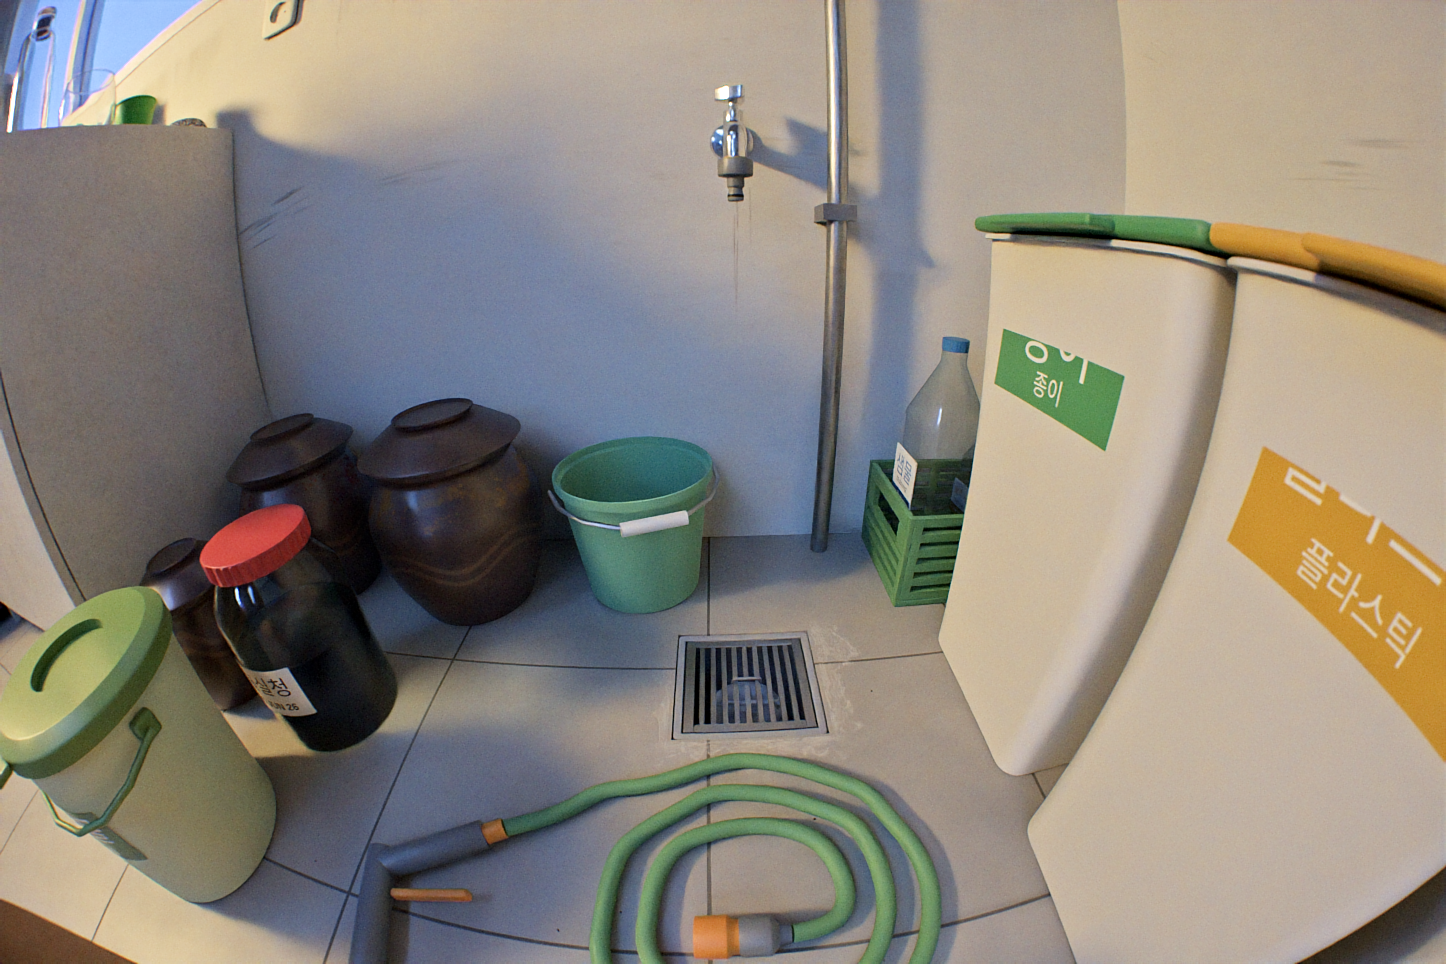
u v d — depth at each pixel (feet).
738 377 2.158
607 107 1.619
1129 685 0.755
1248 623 0.485
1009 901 0.875
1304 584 0.381
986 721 1.352
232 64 1.164
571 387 2.149
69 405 0.800
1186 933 0.410
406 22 1.309
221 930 0.542
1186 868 0.479
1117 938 0.572
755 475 2.371
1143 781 0.659
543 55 1.486
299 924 0.679
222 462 1.734
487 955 0.774
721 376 2.154
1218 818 0.452
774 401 2.212
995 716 1.299
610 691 1.615
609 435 2.258
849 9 1.431
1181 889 0.470
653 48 1.509
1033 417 1.118
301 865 0.840
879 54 1.526
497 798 1.200
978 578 1.456
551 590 2.115
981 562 1.436
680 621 1.950
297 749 1.197
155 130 0.874
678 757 1.381
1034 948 0.740
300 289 1.824
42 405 0.661
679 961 0.823
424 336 1.999
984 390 1.363
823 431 2.111
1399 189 0.388
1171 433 0.692
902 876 0.999
